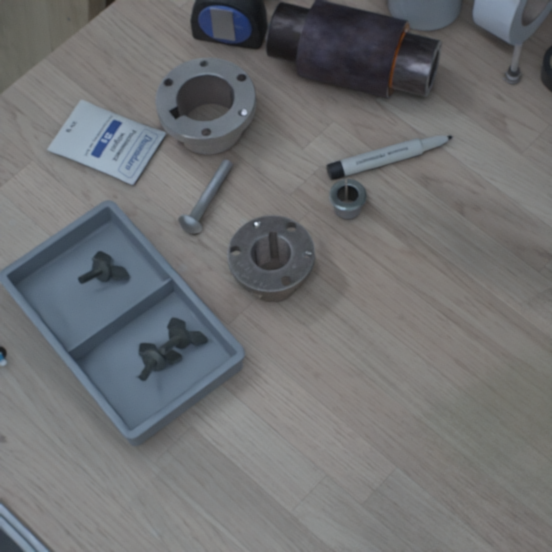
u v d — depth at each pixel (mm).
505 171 1228
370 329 1155
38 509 1086
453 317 1157
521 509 1072
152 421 1088
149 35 1318
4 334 1164
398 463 1095
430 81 1256
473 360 1137
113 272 1174
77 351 1134
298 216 1212
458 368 1134
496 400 1119
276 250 1178
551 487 1080
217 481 1093
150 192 1230
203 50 1307
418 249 1191
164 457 1105
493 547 1058
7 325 1169
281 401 1125
